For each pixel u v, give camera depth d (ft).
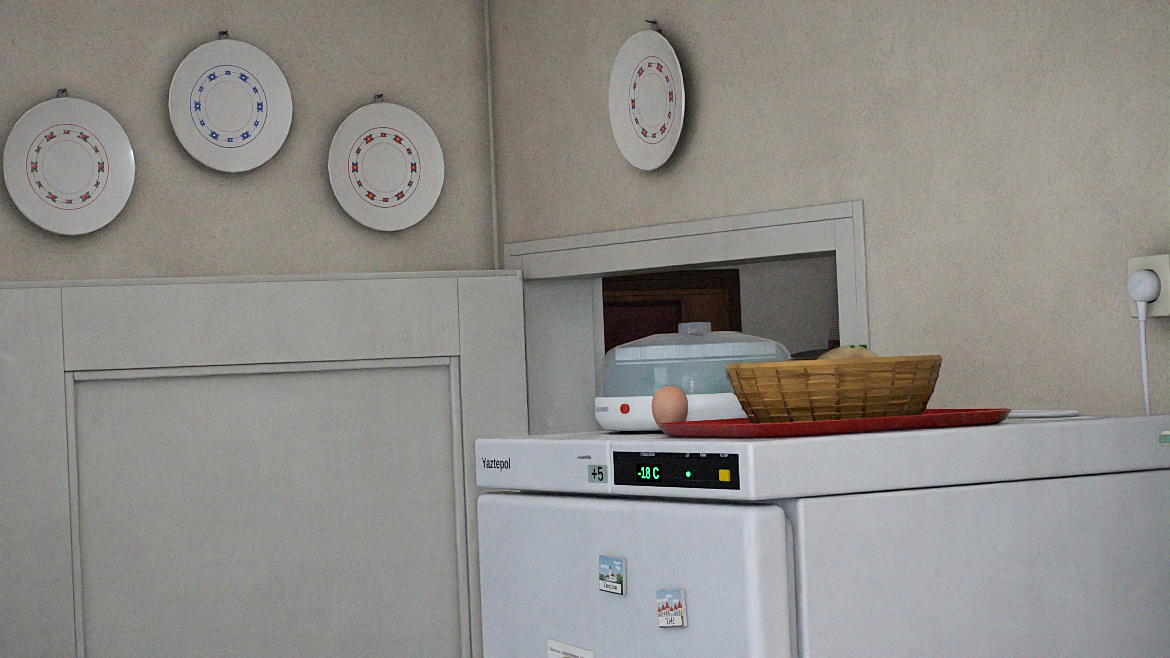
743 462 8.657
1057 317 10.578
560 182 14.047
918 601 8.968
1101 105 10.311
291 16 14.082
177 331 13.317
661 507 9.102
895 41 11.453
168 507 13.325
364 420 13.830
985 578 9.124
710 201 12.776
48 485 12.988
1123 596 9.455
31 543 12.940
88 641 13.113
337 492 13.748
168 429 13.337
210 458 13.435
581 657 9.595
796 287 20.972
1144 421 9.534
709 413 9.836
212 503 13.433
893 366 9.196
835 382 9.120
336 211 14.185
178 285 13.327
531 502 9.903
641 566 9.214
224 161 13.782
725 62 12.623
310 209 14.105
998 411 9.339
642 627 9.220
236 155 13.833
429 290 13.963
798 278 20.985
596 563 9.484
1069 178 10.489
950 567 9.045
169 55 13.710
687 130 12.936
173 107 13.626
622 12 13.438
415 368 13.972
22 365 12.945
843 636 8.799
